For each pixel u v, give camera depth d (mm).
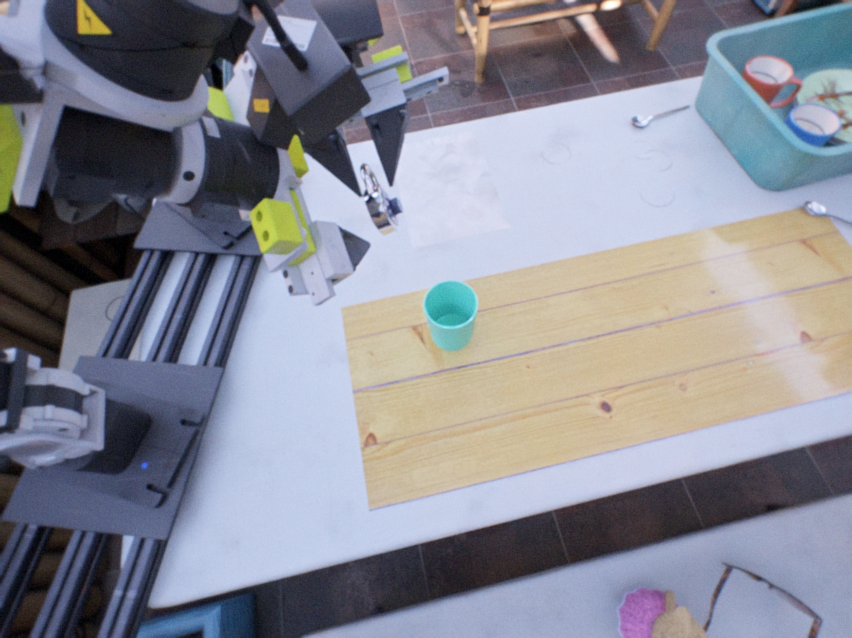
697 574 767
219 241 699
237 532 554
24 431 399
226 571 535
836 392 598
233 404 628
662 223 735
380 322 674
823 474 1231
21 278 1120
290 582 1170
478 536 1199
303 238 286
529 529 1201
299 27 239
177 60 181
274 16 206
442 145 835
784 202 743
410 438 595
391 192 789
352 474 579
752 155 744
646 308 666
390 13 2283
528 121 854
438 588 1150
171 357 650
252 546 546
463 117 1921
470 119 1913
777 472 1238
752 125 724
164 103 194
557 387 618
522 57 2083
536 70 2037
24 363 412
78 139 195
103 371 619
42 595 999
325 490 572
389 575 1167
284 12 243
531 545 1184
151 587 526
